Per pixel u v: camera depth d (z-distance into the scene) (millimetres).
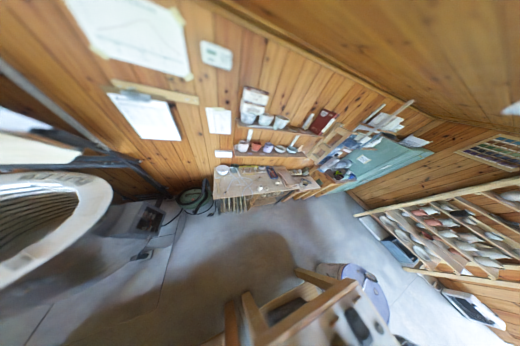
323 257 1307
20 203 645
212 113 689
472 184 1212
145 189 1211
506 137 1055
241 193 968
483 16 220
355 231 1698
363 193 2151
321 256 1310
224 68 509
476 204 1197
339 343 459
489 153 1121
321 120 852
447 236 1164
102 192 633
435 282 1387
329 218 1773
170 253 1027
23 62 388
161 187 1133
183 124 706
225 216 1406
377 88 813
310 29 397
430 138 1444
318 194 2014
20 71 402
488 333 1124
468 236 1154
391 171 1734
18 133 347
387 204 1843
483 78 405
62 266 464
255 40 473
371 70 585
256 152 930
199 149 912
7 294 372
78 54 401
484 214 1056
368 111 1001
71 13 337
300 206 1822
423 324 1060
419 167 1531
